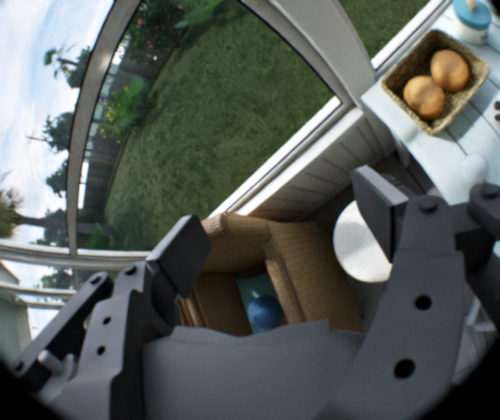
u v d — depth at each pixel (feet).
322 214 3.984
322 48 1.131
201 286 3.384
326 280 2.409
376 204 0.180
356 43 1.144
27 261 1.893
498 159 0.598
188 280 0.250
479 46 0.602
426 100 0.916
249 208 2.721
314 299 2.033
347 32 1.054
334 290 2.405
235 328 3.239
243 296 3.535
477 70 0.631
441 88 0.929
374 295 2.828
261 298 2.948
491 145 0.644
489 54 0.544
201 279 3.473
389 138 2.627
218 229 1.851
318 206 3.986
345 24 0.999
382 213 0.166
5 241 1.685
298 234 2.560
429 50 0.934
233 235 2.004
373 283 2.912
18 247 1.793
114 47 0.832
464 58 0.692
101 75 0.921
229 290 3.707
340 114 1.947
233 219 2.033
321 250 2.744
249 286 3.457
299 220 4.293
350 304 2.605
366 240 2.012
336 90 1.643
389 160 3.132
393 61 1.499
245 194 2.679
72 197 1.563
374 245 1.929
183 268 0.250
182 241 0.269
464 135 0.815
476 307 1.148
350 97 1.784
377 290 2.817
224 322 3.193
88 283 0.190
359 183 0.228
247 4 0.875
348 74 1.382
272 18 0.980
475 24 0.471
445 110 0.917
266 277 3.270
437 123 0.968
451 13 0.724
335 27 1.010
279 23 1.018
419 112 0.992
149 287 0.175
